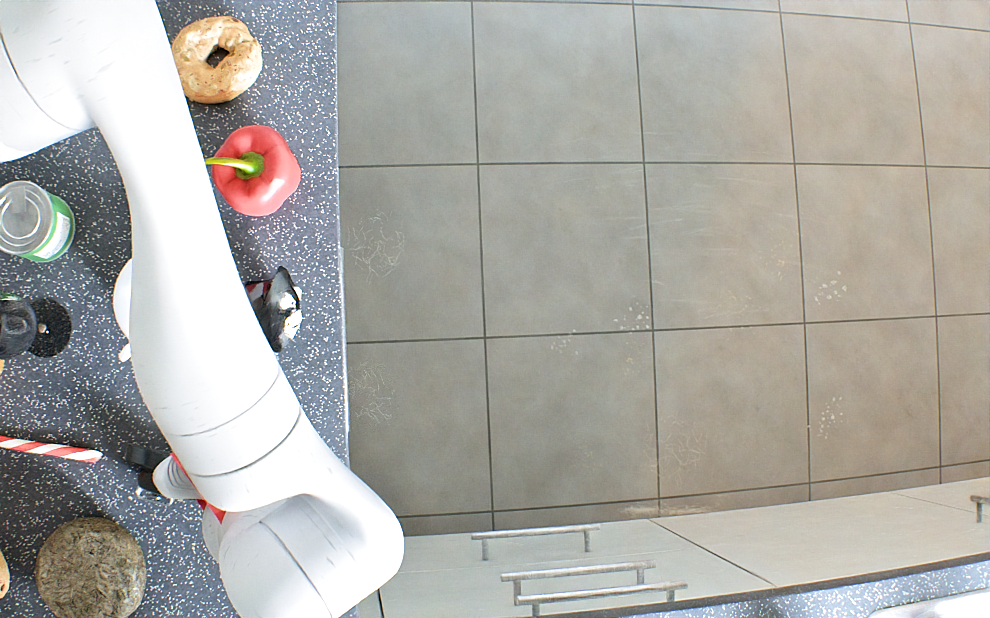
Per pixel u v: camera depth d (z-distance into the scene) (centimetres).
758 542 153.1
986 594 109.4
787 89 206.3
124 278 88.5
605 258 197.9
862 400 205.7
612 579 135.7
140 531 94.7
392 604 126.5
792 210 205.0
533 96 197.1
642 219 199.5
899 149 210.2
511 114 196.2
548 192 196.6
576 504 194.5
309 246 99.0
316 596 52.2
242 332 47.3
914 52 212.4
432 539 170.6
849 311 206.1
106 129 39.6
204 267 44.7
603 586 131.9
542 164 196.7
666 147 201.1
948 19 214.6
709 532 164.3
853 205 207.5
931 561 129.0
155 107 41.3
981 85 215.1
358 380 188.9
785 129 205.7
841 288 206.1
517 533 153.0
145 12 41.5
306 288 98.7
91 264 95.2
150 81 41.0
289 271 98.5
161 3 97.5
